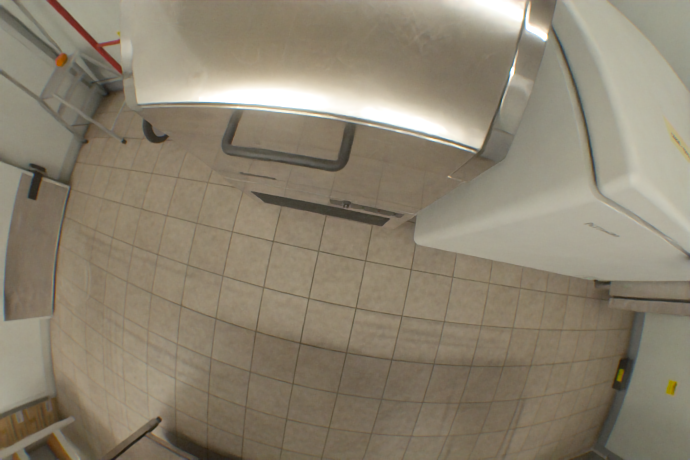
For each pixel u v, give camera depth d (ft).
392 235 3.193
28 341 2.048
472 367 2.940
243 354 2.931
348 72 0.654
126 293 2.988
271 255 3.131
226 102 0.747
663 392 1.487
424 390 2.893
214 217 3.189
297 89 0.703
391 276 3.118
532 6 0.416
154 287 3.022
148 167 3.291
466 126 0.698
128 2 0.475
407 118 0.718
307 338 2.987
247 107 0.775
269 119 0.838
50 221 2.743
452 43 0.549
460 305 3.071
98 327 2.867
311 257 3.137
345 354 2.964
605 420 2.611
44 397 2.055
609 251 1.129
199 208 3.204
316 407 2.842
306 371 2.920
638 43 0.559
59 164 2.881
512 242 1.660
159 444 2.156
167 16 0.532
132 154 3.326
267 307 3.034
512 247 1.849
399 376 2.925
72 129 2.767
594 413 2.692
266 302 3.043
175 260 3.090
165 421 2.684
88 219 3.143
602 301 3.072
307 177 1.517
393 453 2.728
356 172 1.268
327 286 3.088
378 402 2.865
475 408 2.838
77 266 3.006
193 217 3.184
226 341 2.950
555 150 0.795
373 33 0.570
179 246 3.120
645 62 0.520
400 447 2.746
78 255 3.038
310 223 3.198
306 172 1.424
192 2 0.510
